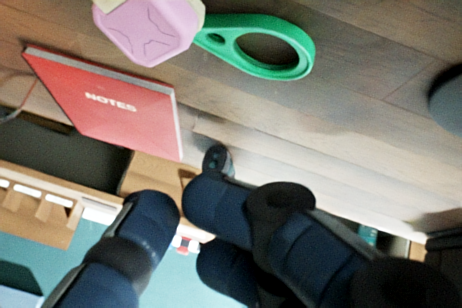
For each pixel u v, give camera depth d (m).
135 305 0.099
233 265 0.113
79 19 0.335
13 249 1.792
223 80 0.362
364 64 0.288
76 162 1.947
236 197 0.099
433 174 0.421
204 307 1.889
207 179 0.106
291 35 0.265
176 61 0.355
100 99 0.450
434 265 0.589
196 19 0.259
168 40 0.254
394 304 0.067
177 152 0.548
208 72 0.357
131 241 0.108
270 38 0.290
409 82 0.292
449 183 0.431
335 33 0.266
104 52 0.375
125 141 0.567
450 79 0.265
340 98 0.337
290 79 0.308
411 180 0.451
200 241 1.873
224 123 0.448
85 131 0.575
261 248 0.095
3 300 1.665
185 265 1.926
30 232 1.814
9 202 1.712
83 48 0.379
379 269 0.074
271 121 0.411
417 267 0.073
